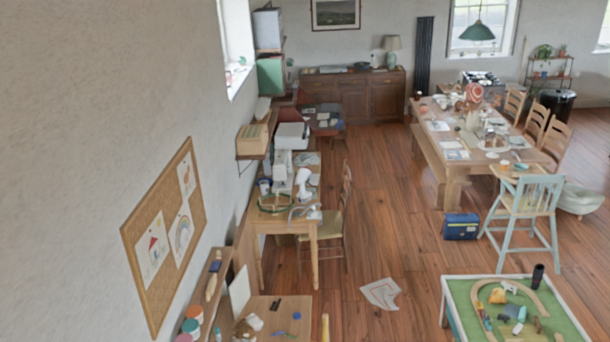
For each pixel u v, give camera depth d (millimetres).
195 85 2340
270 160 4224
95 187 1323
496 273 3784
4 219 955
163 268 1800
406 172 5591
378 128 7017
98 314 1320
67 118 1193
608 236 4186
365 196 5101
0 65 957
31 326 1030
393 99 6955
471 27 4448
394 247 4203
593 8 6672
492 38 4394
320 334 3294
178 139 2054
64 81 1184
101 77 1377
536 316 2699
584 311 3365
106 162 1391
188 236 2118
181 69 2125
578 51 6968
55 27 1153
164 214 1826
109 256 1394
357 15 6842
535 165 3973
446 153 4253
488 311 2839
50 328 1098
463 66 7146
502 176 3764
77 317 1213
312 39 7046
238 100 3435
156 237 1736
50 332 1098
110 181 1413
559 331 2667
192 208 2193
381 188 5252
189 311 2000
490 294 2975
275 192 3639
